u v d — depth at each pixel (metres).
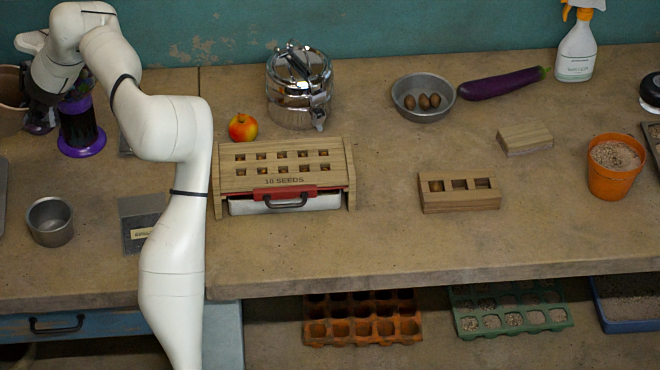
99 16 1.830
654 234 2.281
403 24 2.586
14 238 2.257
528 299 2.836
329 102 2.470
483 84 2.512
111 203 2.323
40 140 2.443
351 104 2.529
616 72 2.610
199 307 1.650
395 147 2.440
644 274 2.898
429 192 2.303
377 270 2.212
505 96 2.552
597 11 2.610
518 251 2.247
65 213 2.270
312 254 2.237
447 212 2.313
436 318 2.853
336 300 2.881
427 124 2.488
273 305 2.875
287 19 2.546
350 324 2.775
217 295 2.208
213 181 2.239
